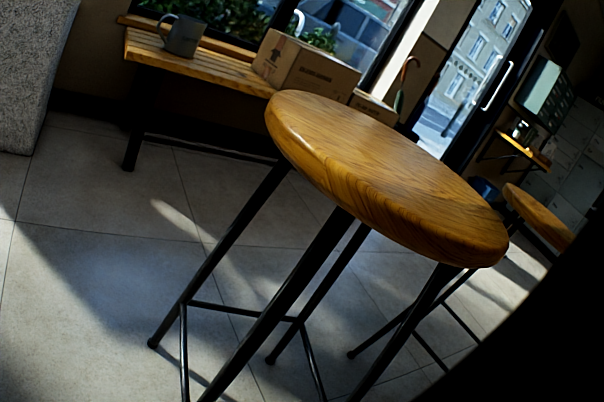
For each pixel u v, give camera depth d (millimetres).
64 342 620
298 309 1096
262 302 1051
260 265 1194
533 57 2542
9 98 864
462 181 498
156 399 634
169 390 669
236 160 1771
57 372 555
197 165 1550
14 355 526
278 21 1720
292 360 910
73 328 663
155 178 1315
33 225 820
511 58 2646
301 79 1389
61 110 1357
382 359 469
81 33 1211
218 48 1528
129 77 1434
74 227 908
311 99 459
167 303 876
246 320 961
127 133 1484
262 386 795
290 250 1349
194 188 1390
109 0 1186
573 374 58
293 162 313
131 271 900
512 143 2718
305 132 319
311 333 1031
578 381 56
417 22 1965
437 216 301
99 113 1459
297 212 1621
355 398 503
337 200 290
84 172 1125
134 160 1245
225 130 1815
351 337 1090
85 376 586
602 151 2892
